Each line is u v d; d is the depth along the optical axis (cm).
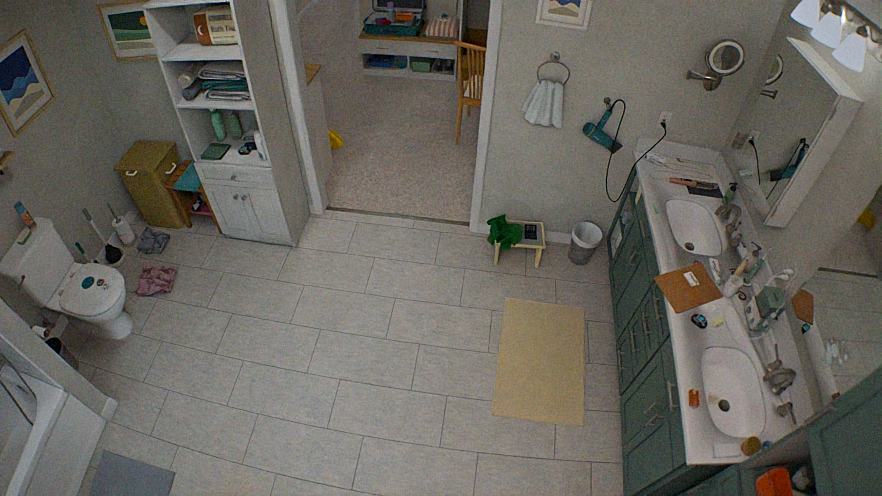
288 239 312.1
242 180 276.0
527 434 239.0
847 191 142.5
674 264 206.9
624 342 250.9
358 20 486.8
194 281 297.4
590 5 204.6
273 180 271.8
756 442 143.5
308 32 564.8
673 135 253.7
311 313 285.9
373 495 214.4
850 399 92.0
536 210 314.1
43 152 231.7
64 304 226.0
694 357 174.0
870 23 121.7
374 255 319.0
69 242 265.7
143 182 292.1
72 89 246.8
